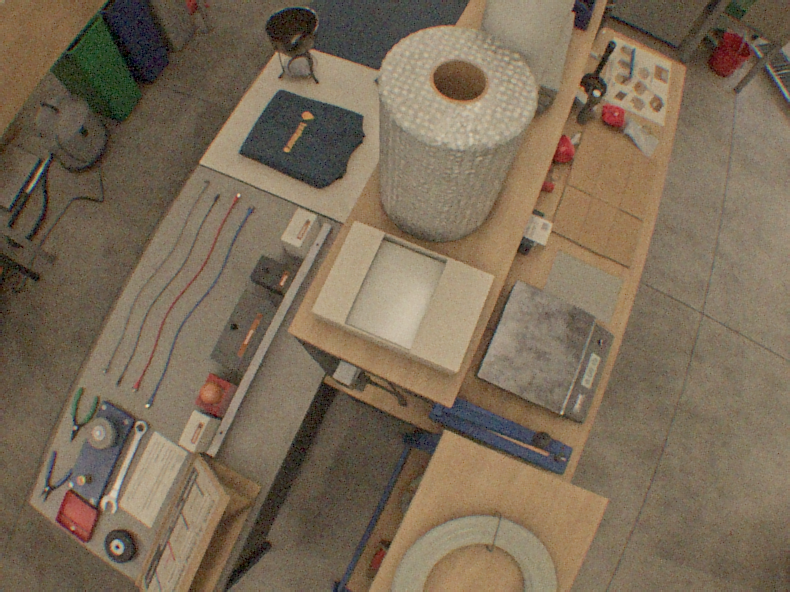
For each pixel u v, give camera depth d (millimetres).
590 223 1519
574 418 1331
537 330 1354
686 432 2227
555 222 1518
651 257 2460
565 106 942
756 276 2443
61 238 2468
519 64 603
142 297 1454
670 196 2557
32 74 1766
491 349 1340
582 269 1487
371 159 1576
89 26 2162
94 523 1258
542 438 1092
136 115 2671
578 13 960
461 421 1316
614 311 1454
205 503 1105
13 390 2245
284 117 1580
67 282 2403
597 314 1451
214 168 1567
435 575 723
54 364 2288
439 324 773
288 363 1408
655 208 1546
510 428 1171
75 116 2230
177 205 1533
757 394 2271
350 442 2220
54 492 1291
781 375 2296
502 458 771
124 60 2511
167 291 1460
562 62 883
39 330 2333
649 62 1716
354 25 1724
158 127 2645
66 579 2001
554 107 941
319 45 1697
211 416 1287
